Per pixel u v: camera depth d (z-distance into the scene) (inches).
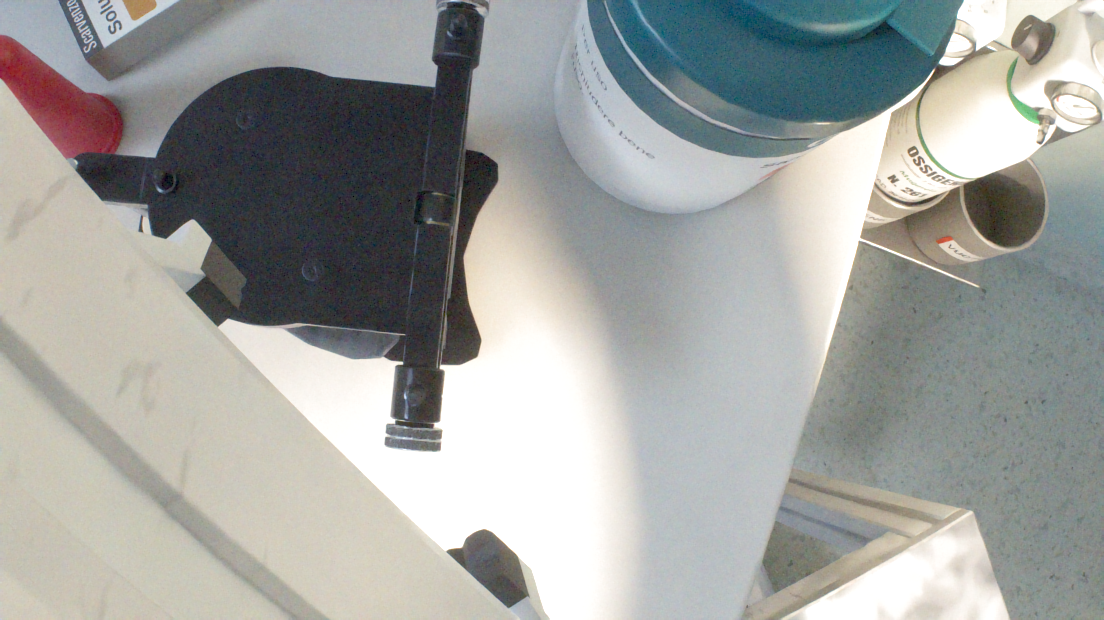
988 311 54.38
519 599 7.15
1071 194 44.85
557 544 15.01
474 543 7.52
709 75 9.39
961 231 37.78
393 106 10.87
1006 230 40.42
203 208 10.48
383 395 14.92
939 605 21.47
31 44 14.72
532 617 7.04
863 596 21.25
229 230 10.49
